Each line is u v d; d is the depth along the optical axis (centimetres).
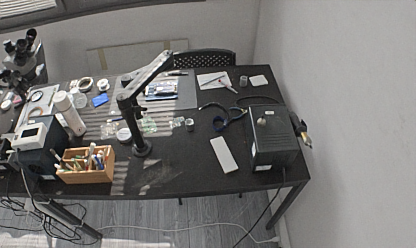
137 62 177.0
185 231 142.4
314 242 95.5
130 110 75.2
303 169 88.6
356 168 67.0
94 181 83.0
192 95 112.6
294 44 108.5
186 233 141.6
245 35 175.6
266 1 140.9
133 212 149.0
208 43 178.3
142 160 90.8
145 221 145.5
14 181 81.1
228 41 178.5
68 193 80.2
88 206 149.3
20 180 81.6
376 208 56.0
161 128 100.6
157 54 175.5
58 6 133.6
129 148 94.1
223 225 145.3
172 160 91.1
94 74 177.6
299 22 99.5
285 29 117.1
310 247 99.3
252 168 85.5
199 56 127.9
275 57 138.0
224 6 156.0
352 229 67.2
